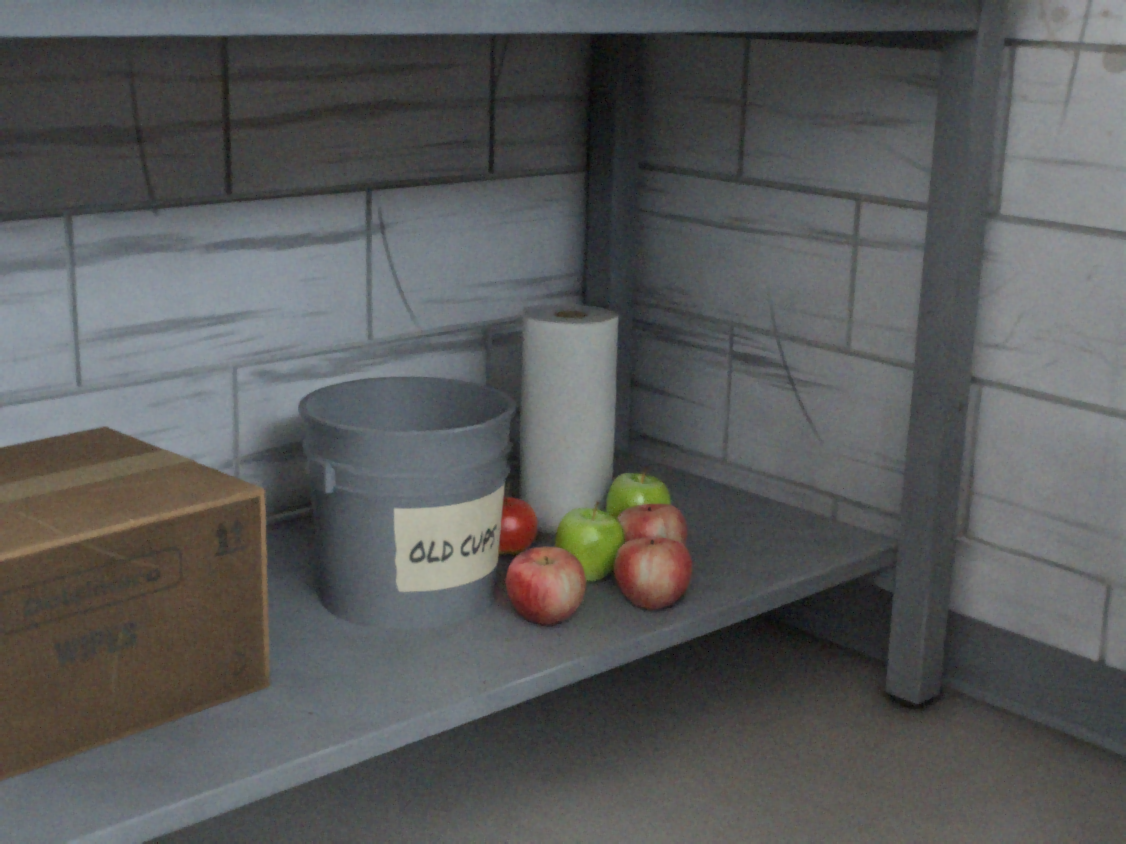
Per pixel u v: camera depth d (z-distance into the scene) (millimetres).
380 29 1229
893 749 1889
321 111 1940
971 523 1999
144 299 1833
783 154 2119
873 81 1997
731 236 2209
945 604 1969
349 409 1796
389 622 1683
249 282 1924
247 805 1723
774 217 2148
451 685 1557
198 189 1850
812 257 2113
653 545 1737
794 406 2178
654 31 1428
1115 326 1813
